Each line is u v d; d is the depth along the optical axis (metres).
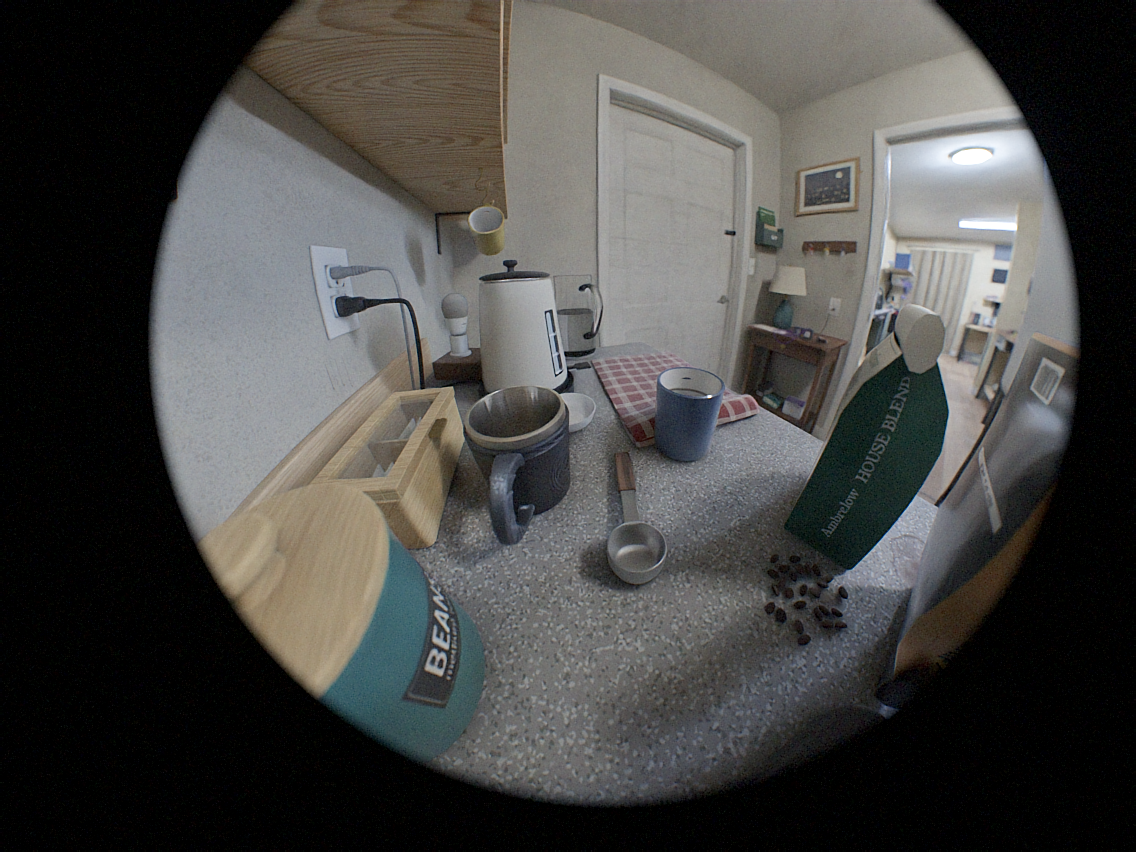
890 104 0.669
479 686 0.064
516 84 0.693
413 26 0.087
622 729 0.054
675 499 0.213
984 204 1.219
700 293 1.479
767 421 0.328
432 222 0.582
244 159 0.072
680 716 0.059
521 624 0.106
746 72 0.943
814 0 0.422
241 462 0.075
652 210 1.188
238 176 0.071
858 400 0.120
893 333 0.140
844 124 0.925
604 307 1.125
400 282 0.394
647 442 0.288
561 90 0.766
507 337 0.325
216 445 0.060
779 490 0.207
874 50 0.521
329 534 0.051
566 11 0.634
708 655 0.088
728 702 0.062
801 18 0.523
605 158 0.925
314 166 0.150
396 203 0.362
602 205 0.981
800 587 0.116
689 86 0.967
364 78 0.114
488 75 0.158
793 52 0.719
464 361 0.443
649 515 0.197
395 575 0.055
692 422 0.240
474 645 0.079
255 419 0.094
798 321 1.517
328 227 0.190
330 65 0.086
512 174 0.810
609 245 1.147
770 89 1.034
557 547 0.165
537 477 0.178
